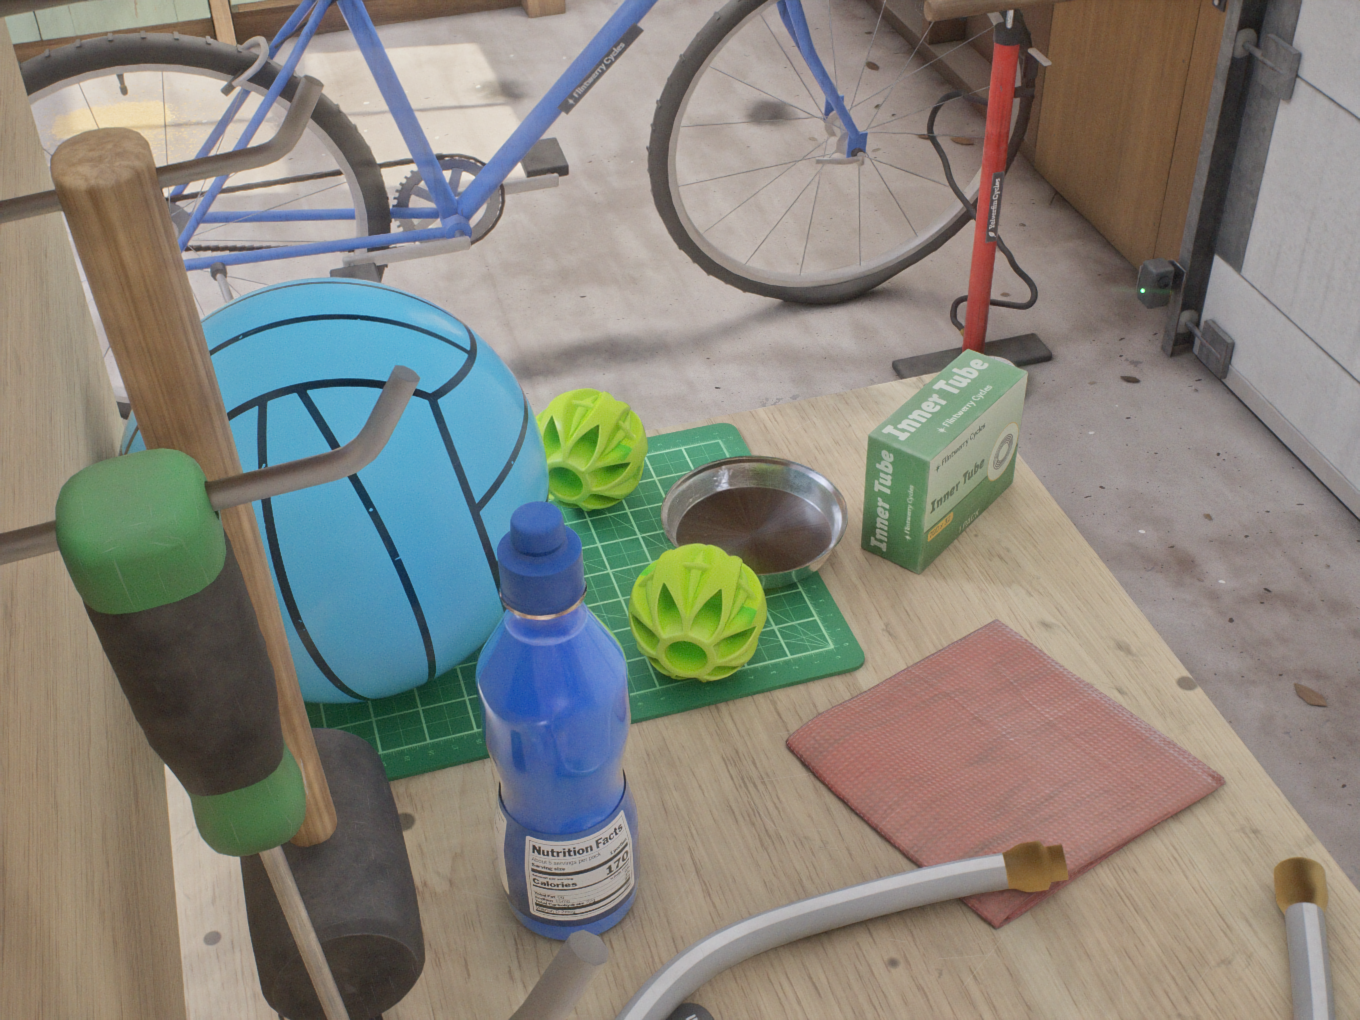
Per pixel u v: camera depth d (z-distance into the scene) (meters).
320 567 0.759
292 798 0.370
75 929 0.499
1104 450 2.536
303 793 0.376
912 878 0.776
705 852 0.816
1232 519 2.402
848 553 0.988
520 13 3.885
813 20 3.819
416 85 3.593
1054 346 2.759
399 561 0.769
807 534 0.979
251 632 0.339
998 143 2.452
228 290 2.399
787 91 3.532
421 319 0.812
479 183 2.502
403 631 0.788
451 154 2.515
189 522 0.313
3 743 0.453
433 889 0.802
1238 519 2.402
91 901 0.536
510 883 0.764
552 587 0.654
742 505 1.001
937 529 0.964
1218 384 2.665
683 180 3.234
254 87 2.281
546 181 2.615
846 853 0.814
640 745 0.872
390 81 2.333
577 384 2.702
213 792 0.356
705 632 0.860
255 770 0.356
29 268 0.704
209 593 0.322
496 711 0.688
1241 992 0.748
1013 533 1.000
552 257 3.017
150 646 0.323
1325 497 2.437
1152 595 2.280
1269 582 2.296
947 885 0.773
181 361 0.447
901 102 3.480
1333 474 2.413
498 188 2.583
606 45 2.394
